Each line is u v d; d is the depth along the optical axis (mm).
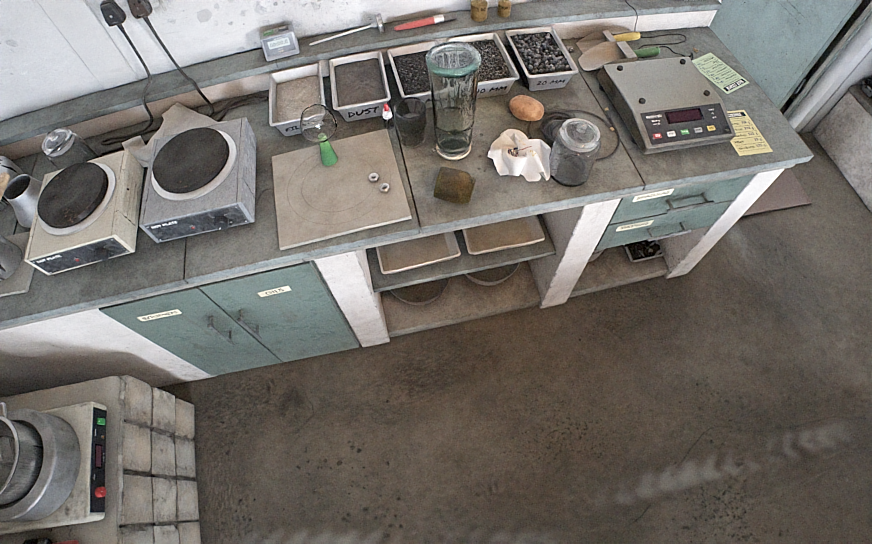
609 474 1571
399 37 1267
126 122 1292
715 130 1106
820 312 1800
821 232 1984
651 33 1395
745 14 2301
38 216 1037
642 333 1808
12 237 1119
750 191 1342
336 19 1271
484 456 1628
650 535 1463
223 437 1689
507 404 1711
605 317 1848
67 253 999
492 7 1323
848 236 1968
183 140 1077
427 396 1739
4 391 1505
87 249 1009
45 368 1400
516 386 1741
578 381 1736
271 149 1214
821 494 1470
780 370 1698
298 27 1265
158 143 1123
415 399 1736
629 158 1148
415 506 1558
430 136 1204
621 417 1662
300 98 1237
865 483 1470
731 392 1673
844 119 2052
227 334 1419
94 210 1033
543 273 1728
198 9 1135
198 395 1768
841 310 1797
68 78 1195
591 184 1114
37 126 1205
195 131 1089
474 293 1859
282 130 1197
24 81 1158
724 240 1987
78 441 1129
